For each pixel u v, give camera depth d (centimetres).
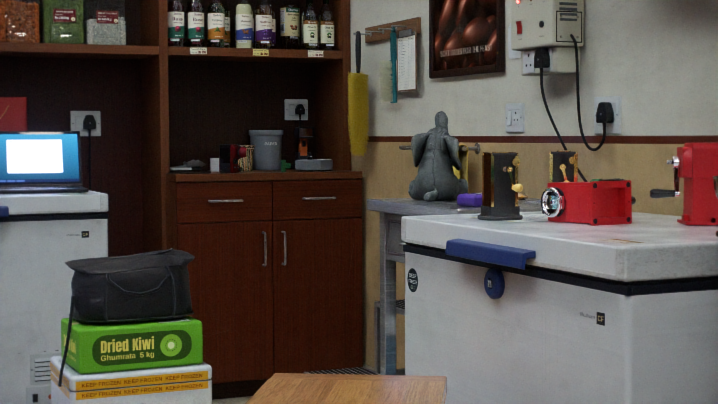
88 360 347.0
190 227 466.9
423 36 444.7
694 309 227.2
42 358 428.4
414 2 450.8
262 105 526.2
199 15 484.1
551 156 309.3
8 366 423.9
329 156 522.3
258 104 525.4
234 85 520.7
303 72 533.0
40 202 425.0
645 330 223.0
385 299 370.9
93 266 357.8
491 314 267.2
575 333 236.9
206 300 470.9
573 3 346.7
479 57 404.7
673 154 313.9
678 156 275.3
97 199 432.9
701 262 227.2
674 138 313.3
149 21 488.0
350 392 257.6
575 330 236.9
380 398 251.5
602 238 240.0
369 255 495.1
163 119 476.8
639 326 222.4
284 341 484.7
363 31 494.7
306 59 509.1
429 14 434.9
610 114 335.6
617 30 334.9
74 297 354.1
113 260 362.5
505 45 390.7
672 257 224.4
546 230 260.6
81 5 466.5
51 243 427.8
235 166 478.9
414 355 303.4
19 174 459.4
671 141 314.5
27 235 424.4
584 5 349.2
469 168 415.1
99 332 348.0
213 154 518.5
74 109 494.2
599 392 229.7
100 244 434.7
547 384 246.6
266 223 479.2
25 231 424.0
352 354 496.8
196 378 358.5
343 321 494.5
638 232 254.1
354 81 481.6
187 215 466.2
